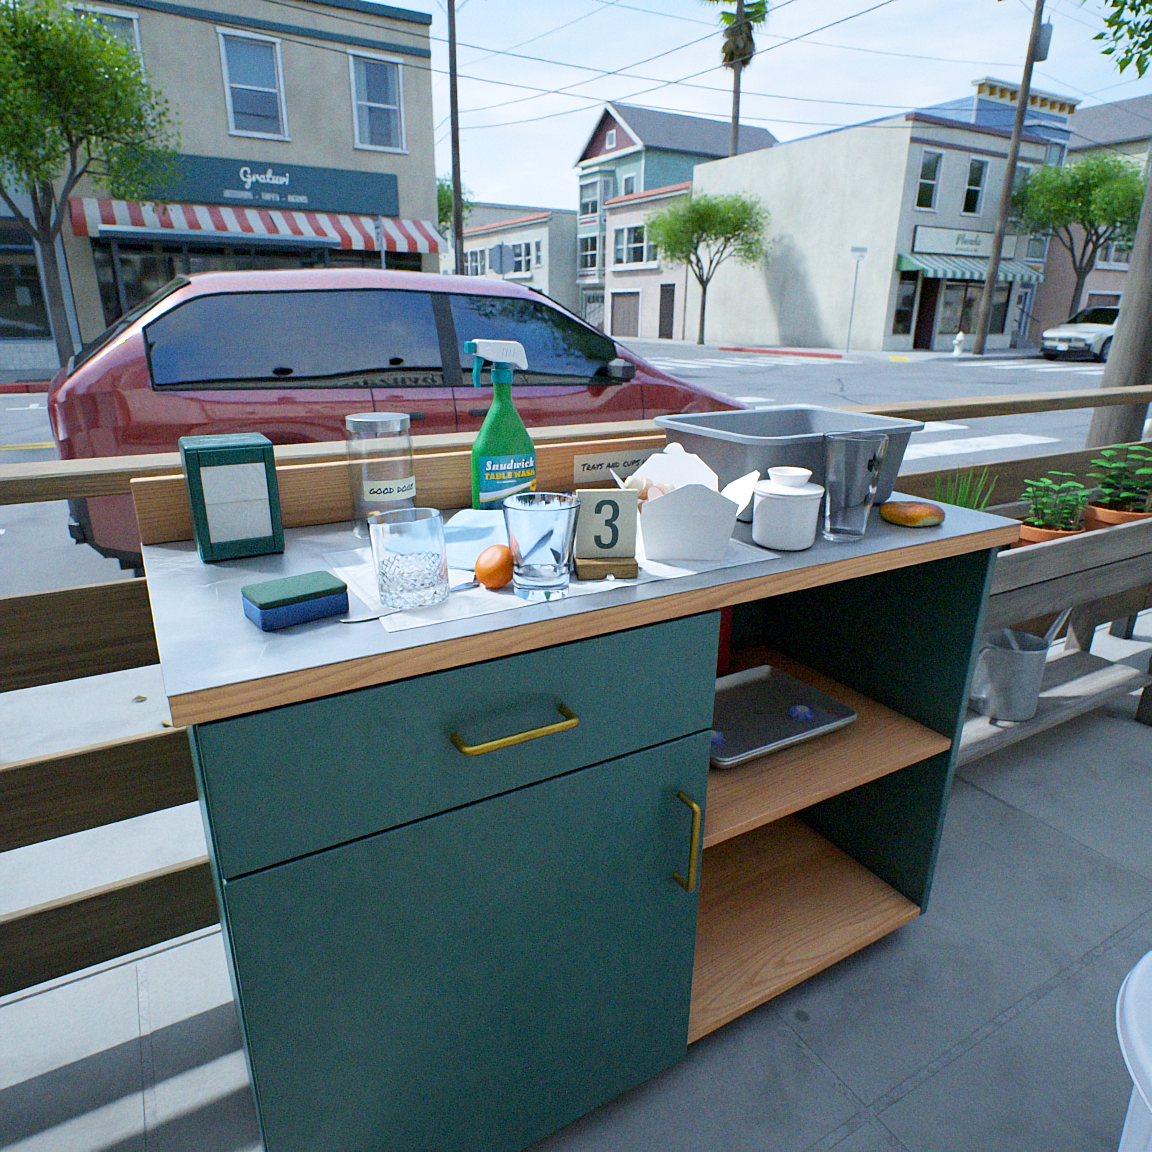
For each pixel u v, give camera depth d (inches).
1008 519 49.15
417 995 35.04
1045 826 73.83
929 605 53.83
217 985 55.45
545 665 33.27
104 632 45.63
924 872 57.76
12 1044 50.85
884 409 74.28
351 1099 34.86
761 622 68.50
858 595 59.11
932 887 65.71
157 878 51.55
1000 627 67.91
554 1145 45.04
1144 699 92.06
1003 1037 52.09
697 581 37.16
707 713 39.27
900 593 55.76
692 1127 46.12
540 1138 42.44
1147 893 65.28
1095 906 63.78
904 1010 54.04
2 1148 44.57
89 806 48.05
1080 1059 50.61
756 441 44.10
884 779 59.70
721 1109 47.18
